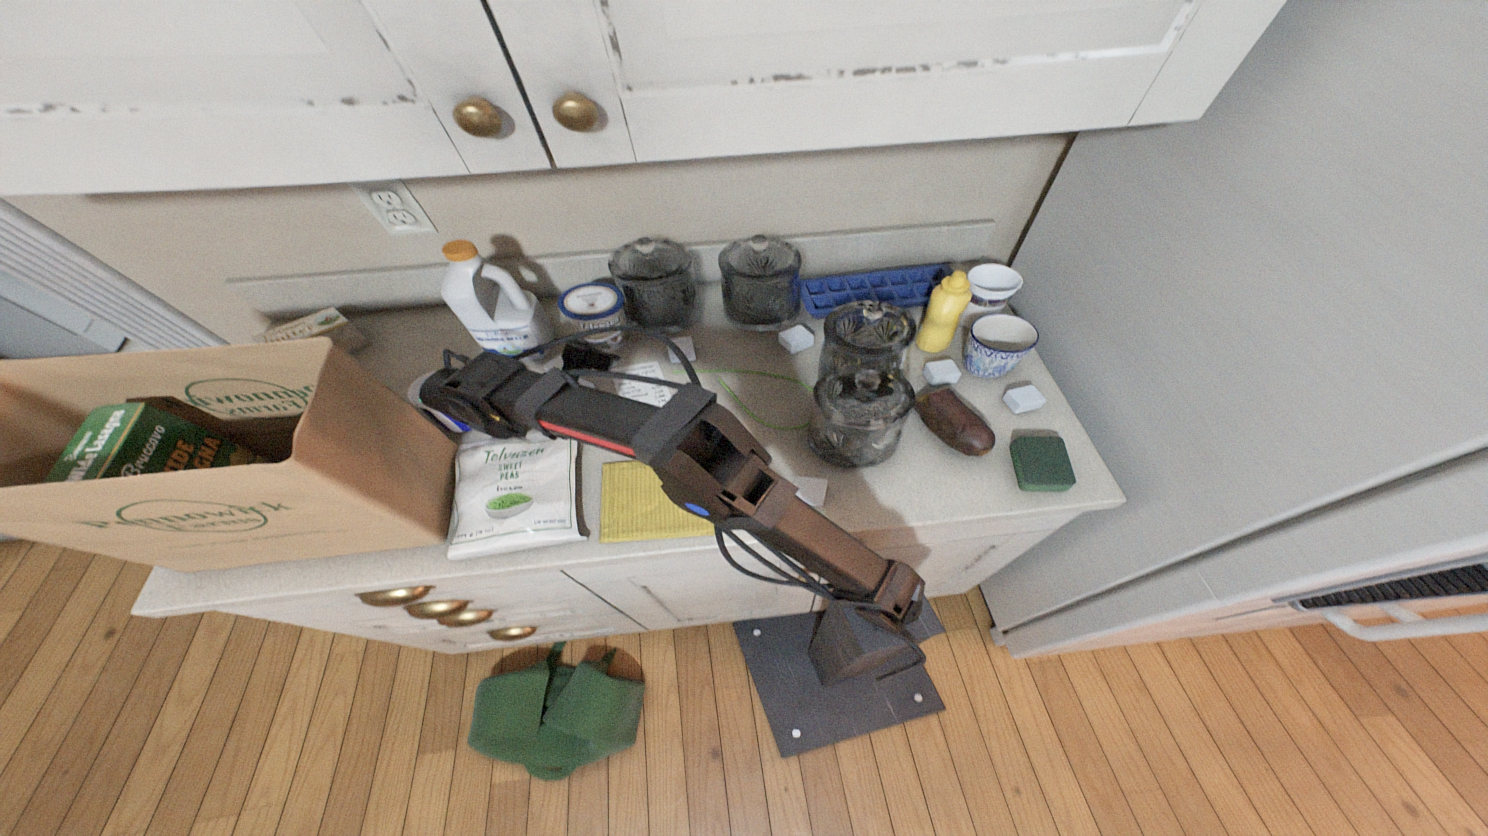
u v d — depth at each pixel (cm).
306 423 58.5
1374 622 158.6
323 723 147.3
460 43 46.1
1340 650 154.5
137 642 159.9
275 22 44.0
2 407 64.2
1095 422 94.0
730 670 153.1
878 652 80.4
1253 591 70.0
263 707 149.8
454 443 88.8
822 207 101.0
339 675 153.8
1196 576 78.3
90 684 154.2
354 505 65.6
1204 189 66.9
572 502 81.6
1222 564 73.6
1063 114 57.8
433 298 107.0
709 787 137.8
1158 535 84.1
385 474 69.7
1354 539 57.5
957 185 100.0
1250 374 65.1
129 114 48.8
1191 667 152.1
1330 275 55.3
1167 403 77.9
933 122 56.9
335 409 63.0
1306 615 113.1
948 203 103.4
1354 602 73.3
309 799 138.2
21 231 87.5
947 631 158.2
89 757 144.7
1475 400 46.9
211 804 138.4
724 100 52.5
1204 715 145.6
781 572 64.8
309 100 49.4
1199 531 76.3
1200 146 66.6
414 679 152.8
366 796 138.2
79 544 66.5
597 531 81.8
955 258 113.6
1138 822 133.3
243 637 160.0
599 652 156.2
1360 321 53.5
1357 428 55.3
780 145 57.2
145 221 89.3
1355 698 147.9
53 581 170.5
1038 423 91.7
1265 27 52.9
